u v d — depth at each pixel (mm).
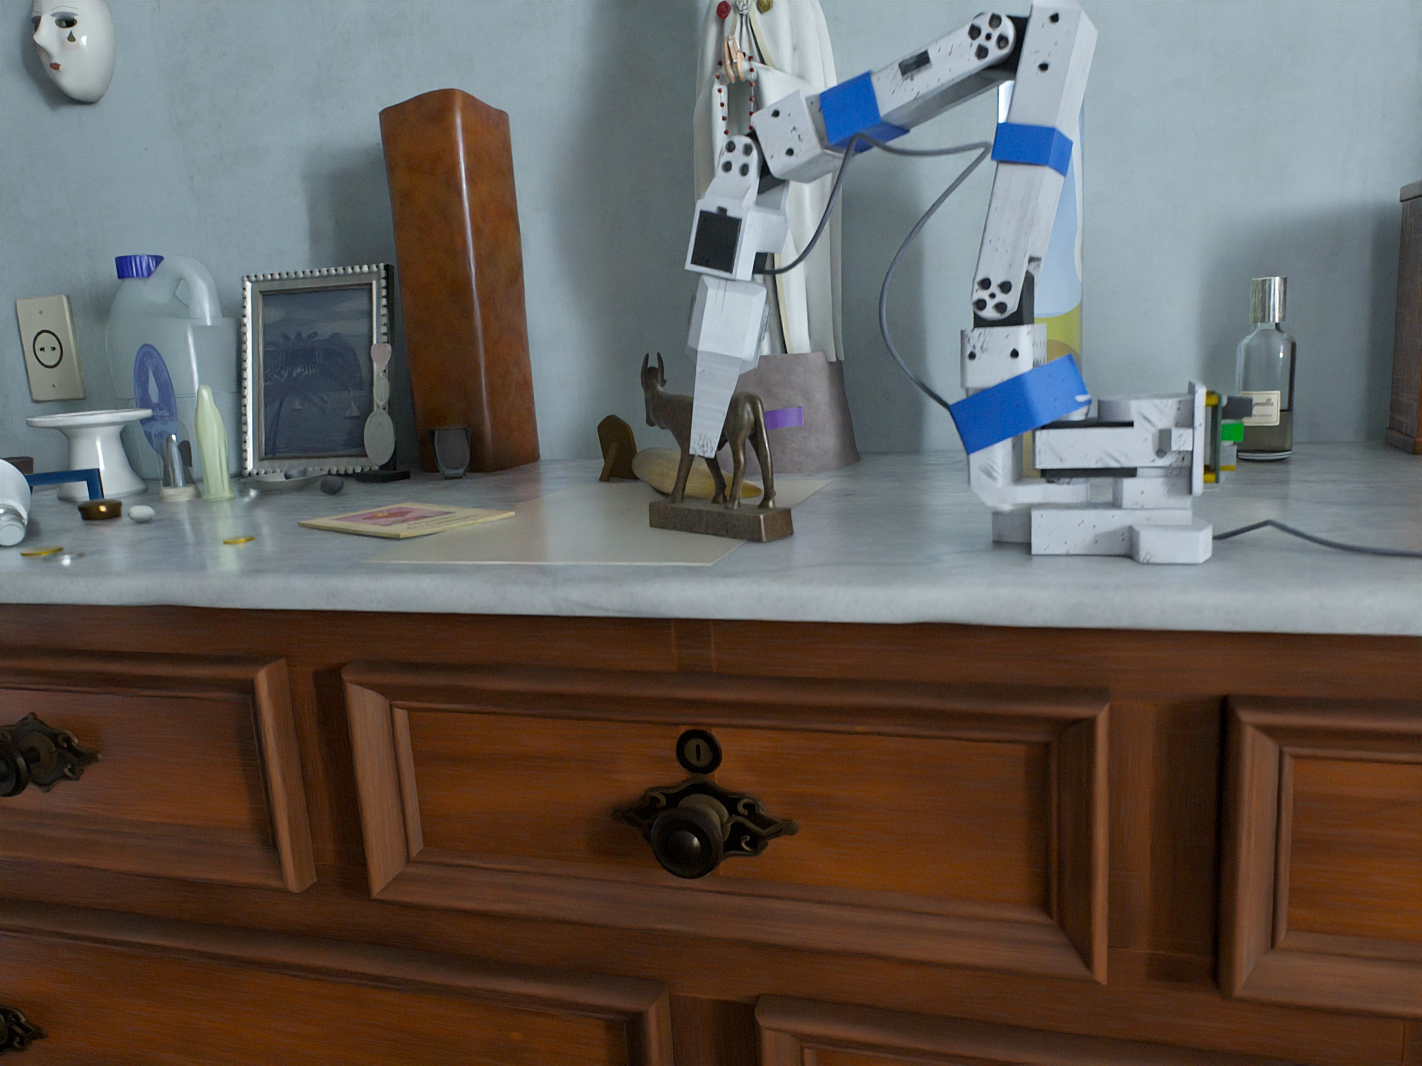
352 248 1178
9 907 791
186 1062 786
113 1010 797
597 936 663
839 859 603
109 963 788
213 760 720
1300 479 743
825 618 533
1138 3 917
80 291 1294
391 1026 722
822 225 570
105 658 709
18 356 1341
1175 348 963
